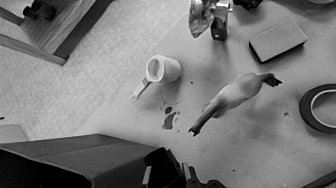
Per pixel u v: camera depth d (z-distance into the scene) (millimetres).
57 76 1773
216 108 321
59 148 347
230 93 328
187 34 516
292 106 392
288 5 430
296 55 406
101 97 1523
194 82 484
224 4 332
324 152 359
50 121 1702
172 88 505
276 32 403
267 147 397
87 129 592
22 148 312
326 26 394
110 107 573
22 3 2240
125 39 1534
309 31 404
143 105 530
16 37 2160
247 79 321
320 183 337
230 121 434
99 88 1548
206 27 366
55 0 1582
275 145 392
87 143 415
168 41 535
